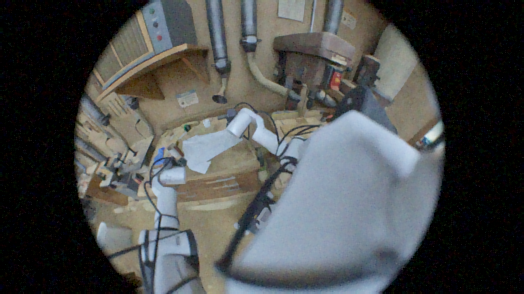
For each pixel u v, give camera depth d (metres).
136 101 0.458
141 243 0.071
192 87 0.674
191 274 0.082
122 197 0.881
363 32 0.355
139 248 0.061
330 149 0.078
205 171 0.606
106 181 0.397
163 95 0.608
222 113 0.955
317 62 0.320
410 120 0.424
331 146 0.080
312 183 0.067
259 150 0.821
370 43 0.428
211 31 0.334
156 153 0.687
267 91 0.908
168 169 0.288
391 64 0.304
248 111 0.395
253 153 0.695
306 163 0.088
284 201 0.072
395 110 0.584
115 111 0.415
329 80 0.343
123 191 0.700
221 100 0.720
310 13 0.329
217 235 0.992
